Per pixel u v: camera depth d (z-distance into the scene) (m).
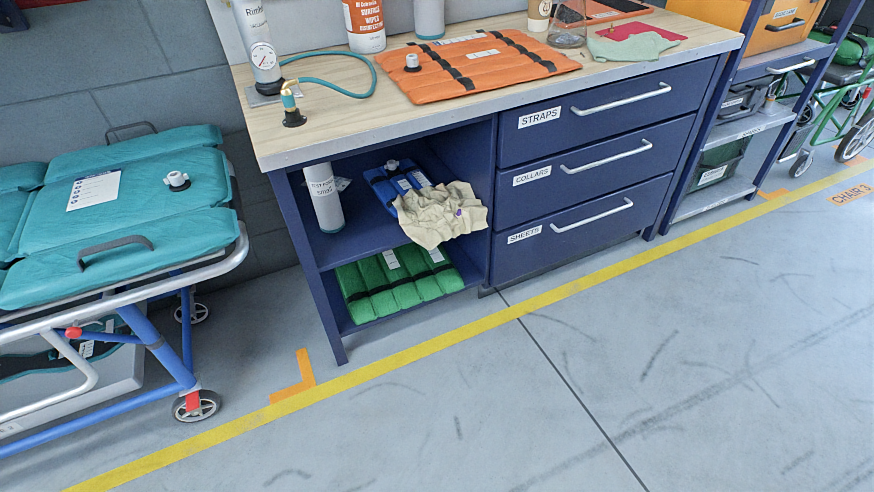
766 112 1.874
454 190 1.484
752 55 1.631
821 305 1.703
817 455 1.303
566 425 1.399
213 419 1.462
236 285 1.907
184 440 1.413
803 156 2.234
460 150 1.484
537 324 1.691
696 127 1.616
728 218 2.097
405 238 1.355
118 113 1.333
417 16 1.427
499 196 1.378
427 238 1.349
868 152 2.459
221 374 1.587
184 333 1.464
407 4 1.473
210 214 1.033
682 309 1.716
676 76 1.384
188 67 1.337
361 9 1.297
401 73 1.215
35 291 0.887
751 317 1.675
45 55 1.180
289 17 1.350
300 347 1.658
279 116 1.096
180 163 1.193
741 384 1.477
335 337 1.480
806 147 2.197
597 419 1.410
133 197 1.084
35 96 1.224
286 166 1.001
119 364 1.375
